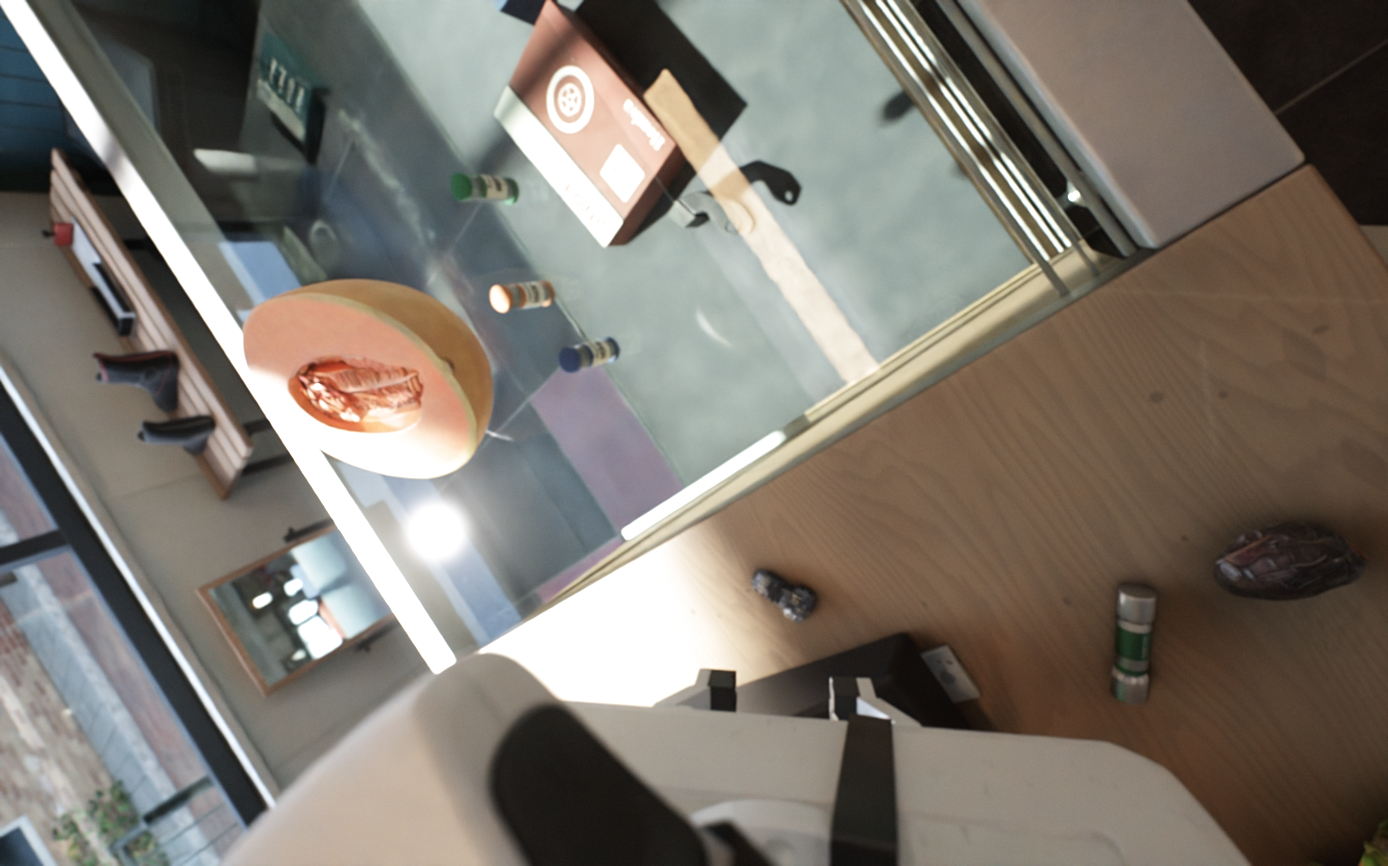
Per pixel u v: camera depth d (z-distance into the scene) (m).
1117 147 0.209
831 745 0.158
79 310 2.021
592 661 0.445
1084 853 0.123
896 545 0.295
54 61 0.586
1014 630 0.278
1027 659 0.279
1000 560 0.272
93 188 2.210
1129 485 0.237
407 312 0.321
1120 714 0.266
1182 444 0.225
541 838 0.058
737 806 0.117
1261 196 0.194
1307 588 0.201
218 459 1.903
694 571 0.367
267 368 0.371
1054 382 0.240
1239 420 0.214
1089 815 0.131
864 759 0.140
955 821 0.132
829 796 0.138
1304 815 0.242
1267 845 0.252
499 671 0.073
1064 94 0.211
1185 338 0.215
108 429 1.912
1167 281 0.213
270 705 1.845
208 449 1.920
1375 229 0.809
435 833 0.057
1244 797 0.251
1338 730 0.227
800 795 0.138
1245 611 0.231
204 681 1.730
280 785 1.768
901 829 0.131
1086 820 0.129
